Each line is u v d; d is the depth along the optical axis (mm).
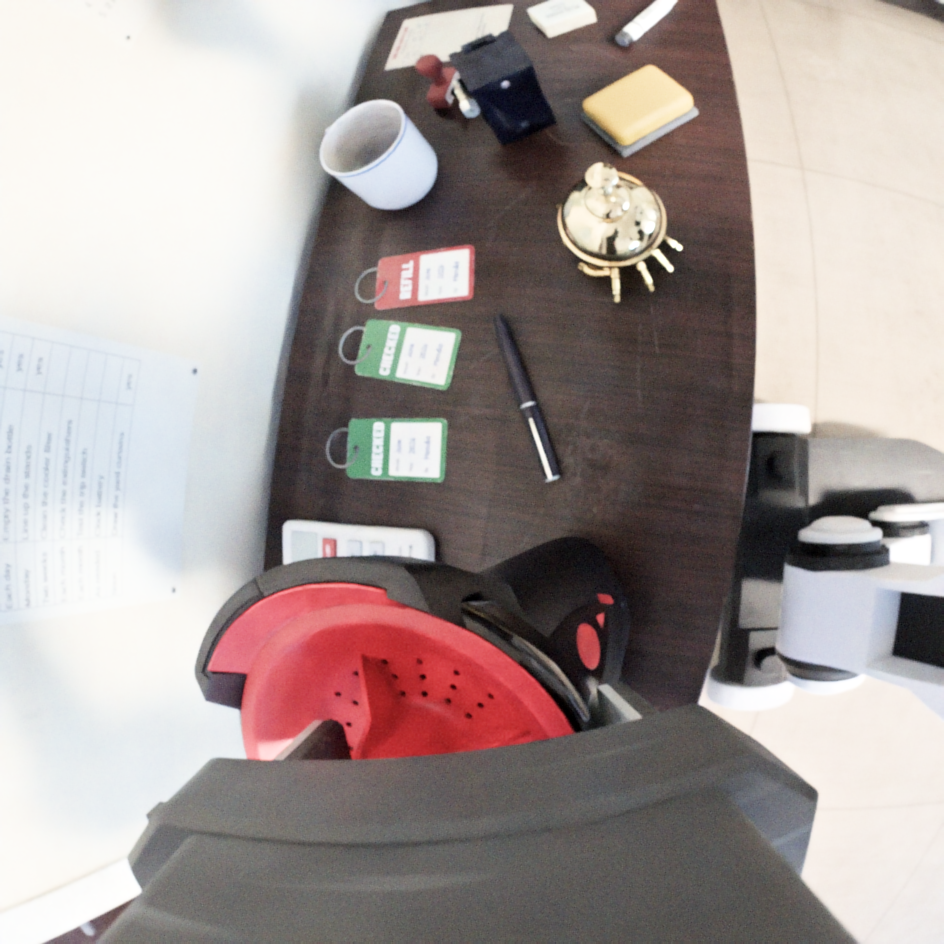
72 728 293
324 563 120
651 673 367
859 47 845
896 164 846
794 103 955
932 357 833
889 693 823
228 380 454
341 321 485
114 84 251
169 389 387
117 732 338
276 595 125
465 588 131
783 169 980
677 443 373
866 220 897
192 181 359
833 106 908
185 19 280
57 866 237
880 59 820
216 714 464
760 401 1007
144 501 374
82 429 309
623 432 388
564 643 173
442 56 467
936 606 328
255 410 495
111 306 318
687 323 373
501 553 417
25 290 243
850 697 866
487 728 140
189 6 276
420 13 487
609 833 51
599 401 396
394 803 63
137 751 357
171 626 409
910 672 322
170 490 401
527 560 235
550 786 63
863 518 768
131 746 351
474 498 428
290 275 508
